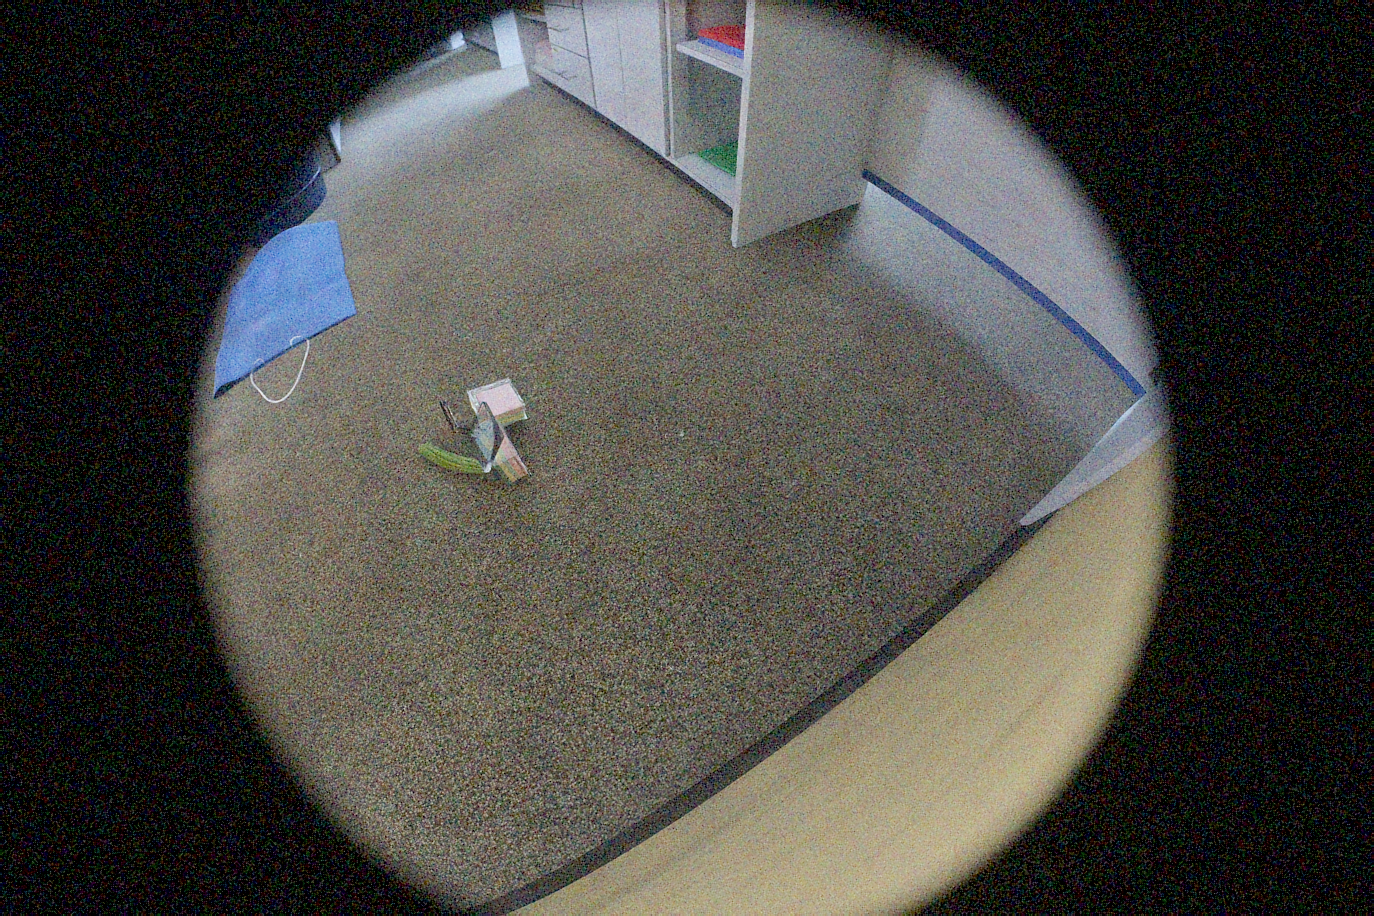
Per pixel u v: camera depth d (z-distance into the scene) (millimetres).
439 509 874
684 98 1163
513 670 729
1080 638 264
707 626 758
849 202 1326
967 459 899
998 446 913
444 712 697
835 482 882
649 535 838
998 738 234
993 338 1063
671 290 1156
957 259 1215
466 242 1298
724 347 1057
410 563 821
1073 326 933
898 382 998
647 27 1010
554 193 1411
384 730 680
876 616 757
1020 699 257
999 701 277
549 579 803
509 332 1101
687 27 981
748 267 1195
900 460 902
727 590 786
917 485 874
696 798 583
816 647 737
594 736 681
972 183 973
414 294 1192
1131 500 423
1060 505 724
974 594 645
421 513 870
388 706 699
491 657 740
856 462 902
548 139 1620
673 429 950
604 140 1591
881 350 1044
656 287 1163
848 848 232
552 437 948
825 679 712
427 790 638
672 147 1282
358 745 666
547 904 453
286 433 978
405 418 984
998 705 273
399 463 927
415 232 1346
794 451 917
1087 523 503
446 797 634
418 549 834
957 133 927
